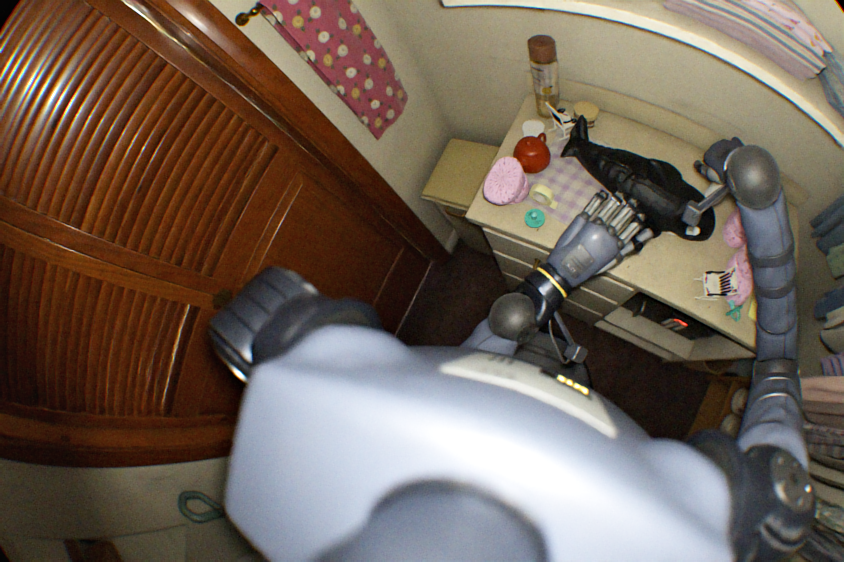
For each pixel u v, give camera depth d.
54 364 0.284
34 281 0.220
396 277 1.407
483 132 1.063
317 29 0.445
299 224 0.828
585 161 0.583
